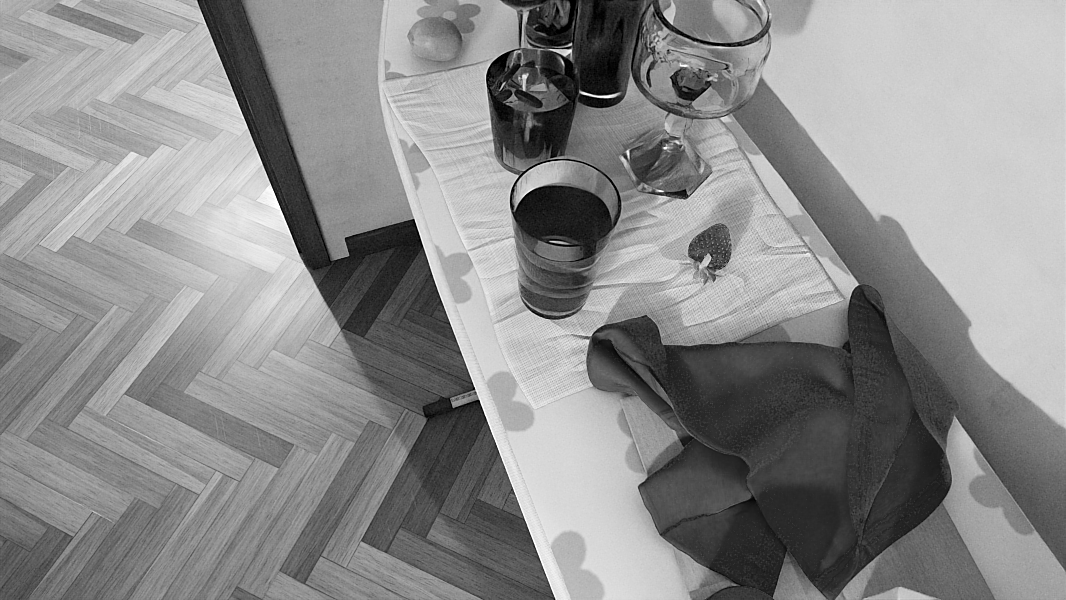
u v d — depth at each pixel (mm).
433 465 1421
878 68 671
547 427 544
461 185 664
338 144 1376
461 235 633
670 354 570
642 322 576
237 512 1353
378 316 1593
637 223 651
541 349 578
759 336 595
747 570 490
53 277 1603
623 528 507
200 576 1290
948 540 509
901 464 537
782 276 628
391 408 1480
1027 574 503
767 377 557
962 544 508
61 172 1763
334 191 1478
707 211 663
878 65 670
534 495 516
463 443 1448
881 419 541
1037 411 614
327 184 1454
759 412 532
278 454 1416
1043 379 599
